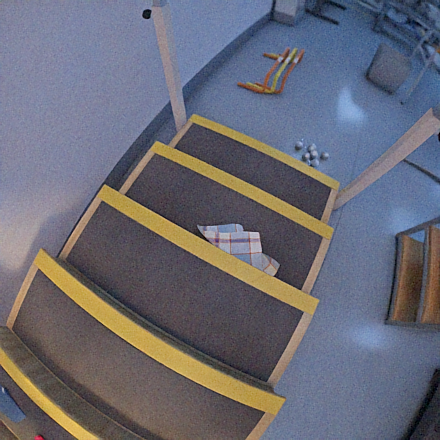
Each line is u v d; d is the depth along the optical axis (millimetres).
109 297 594
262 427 401
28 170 536
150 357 456
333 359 794
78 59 491
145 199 791
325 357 798
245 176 934
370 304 863
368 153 1109
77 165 734
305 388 758
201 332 568
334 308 864
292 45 1424
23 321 462
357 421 677
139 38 643
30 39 315
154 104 977
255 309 587
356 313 853
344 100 1237
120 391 424
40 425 289
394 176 1069
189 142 985
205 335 565
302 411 721
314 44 1453
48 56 397
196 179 815
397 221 986
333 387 751
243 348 554
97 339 463
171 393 429
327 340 822
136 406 413
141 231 651
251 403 422
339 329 834
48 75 435
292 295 598
